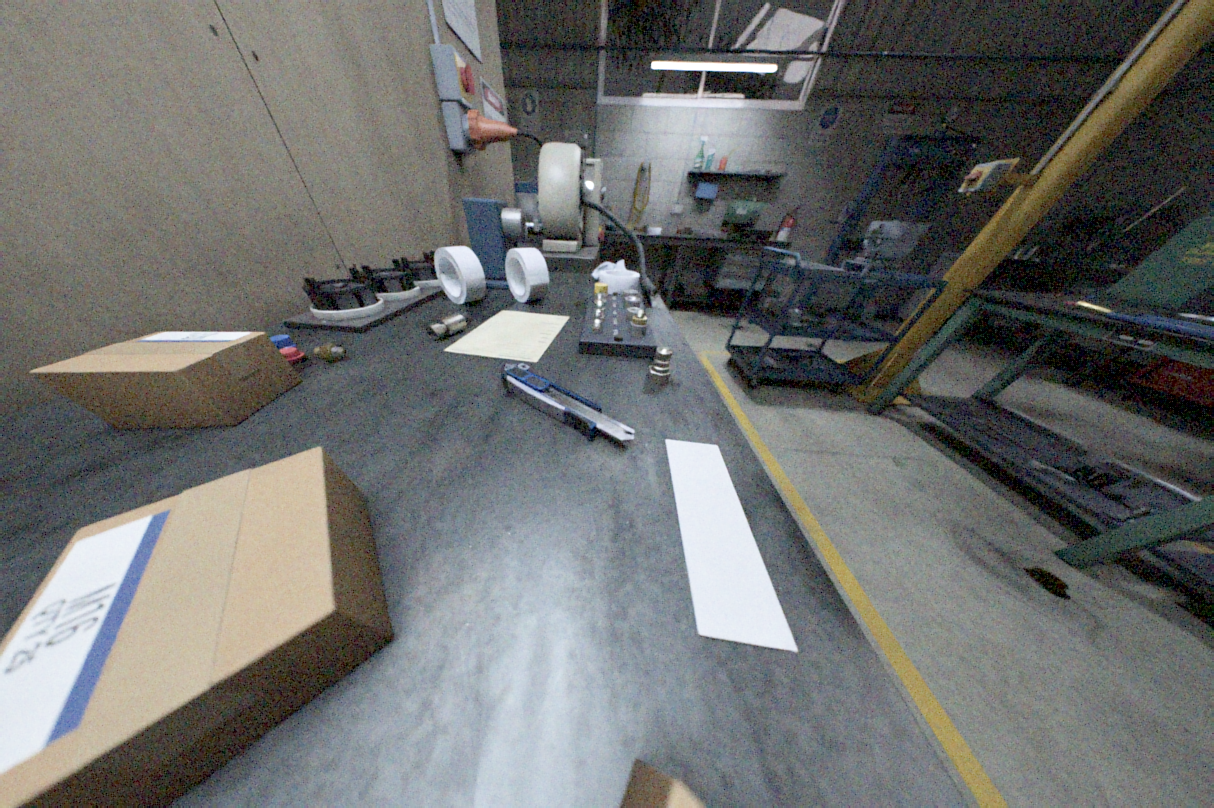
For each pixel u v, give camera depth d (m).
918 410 1.907
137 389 0.212
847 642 0.135
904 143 2.302
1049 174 1.317
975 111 2.584
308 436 0.237
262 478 0.138
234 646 0.086
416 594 0.144
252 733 0.099
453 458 0.223
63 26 0.263
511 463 0.221
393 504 0.187
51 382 0.202
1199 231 1.142
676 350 0.420
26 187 0.252
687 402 0.303
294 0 0.444
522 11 2.422
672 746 0.106
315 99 0.486
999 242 1.481
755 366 1.874
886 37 2.363
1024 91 2.488
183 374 0.210
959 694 0.749
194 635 0.088
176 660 0.083
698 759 0.104
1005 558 1.064
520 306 0.577
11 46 0.241
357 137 0.571
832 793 0.099
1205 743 0.694
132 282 0.313
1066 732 0.699
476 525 0.177
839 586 0.960
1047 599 0.953
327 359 0.341
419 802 0.094
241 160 0.396
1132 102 1.139
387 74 0.632
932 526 1.168
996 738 0.687
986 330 3.157
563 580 0.152
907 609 0.911
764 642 0.132
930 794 0.100
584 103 2.758
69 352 0.279
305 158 0.478
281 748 0.102
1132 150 2.407
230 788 0.095
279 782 0.096
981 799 0.611
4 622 0.128
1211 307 1.033
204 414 0.232
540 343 0.416
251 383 0.256
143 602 0.094
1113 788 0.631
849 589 0.953
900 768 0.104
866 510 1.221
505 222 0.635
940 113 2.610
